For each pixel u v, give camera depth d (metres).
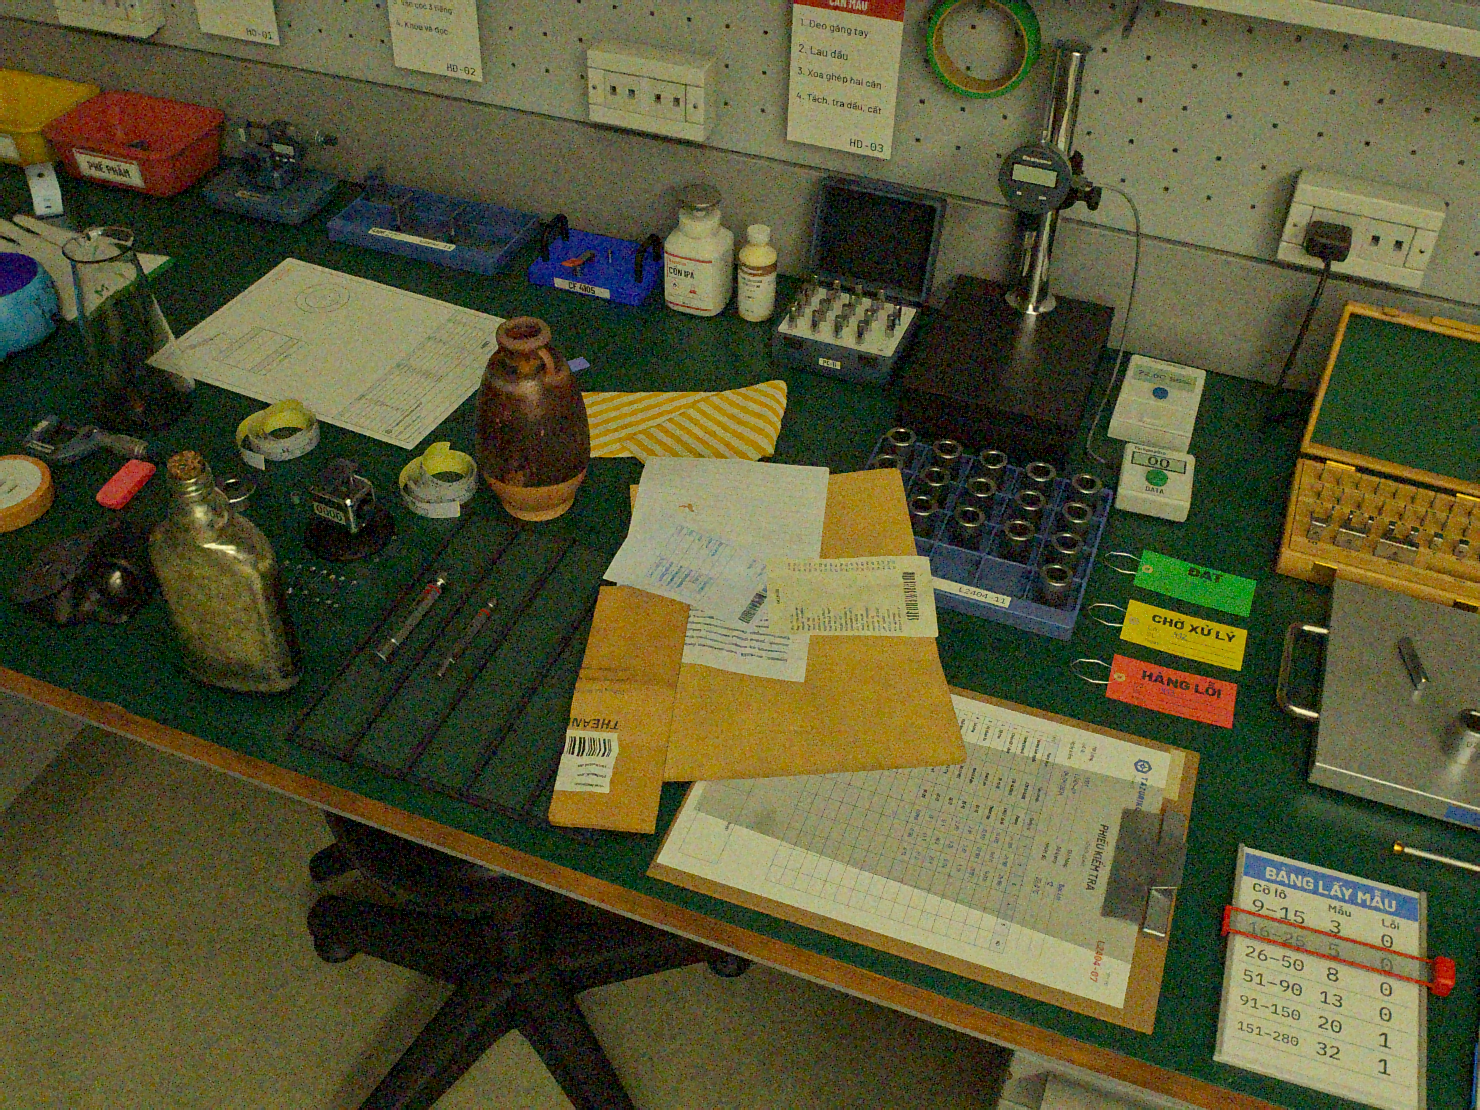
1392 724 0.988
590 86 1.368
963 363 1.262
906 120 1.316
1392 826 0.954
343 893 1.838
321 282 1.429
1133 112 1.234
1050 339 1.295
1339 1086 0.807
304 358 1.331
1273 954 0.872
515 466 1.109
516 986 1.608
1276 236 1.255
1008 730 1.006
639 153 1.432
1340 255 1.168
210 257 1.465
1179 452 1.253
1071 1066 0.887
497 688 1.021
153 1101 1.618
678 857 0.919
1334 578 1.122
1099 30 1.201
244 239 1.493
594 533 1.157
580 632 1.065
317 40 1.497
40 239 1.478
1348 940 0.875
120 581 1.049
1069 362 1.268
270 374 1.310
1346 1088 0.806
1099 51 1.212
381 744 0.980
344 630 1.069
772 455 1.232
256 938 1.784
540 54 1.412
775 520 1.132
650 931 1.690
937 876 0.913
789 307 1.315
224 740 0.986
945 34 1.252
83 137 1.598
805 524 1.130
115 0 1.511
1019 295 1.319
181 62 1.571
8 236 1.486
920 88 1.292
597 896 0.925
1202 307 1.315
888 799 0.959
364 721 0.995
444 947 1.652
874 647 1.055
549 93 1.436
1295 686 1.049
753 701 1.012
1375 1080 0.809
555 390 1.088
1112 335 1.367
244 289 1.420
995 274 1.372
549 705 1.010
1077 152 1.241
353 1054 1.671
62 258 1.450
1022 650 1.070
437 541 1.146
